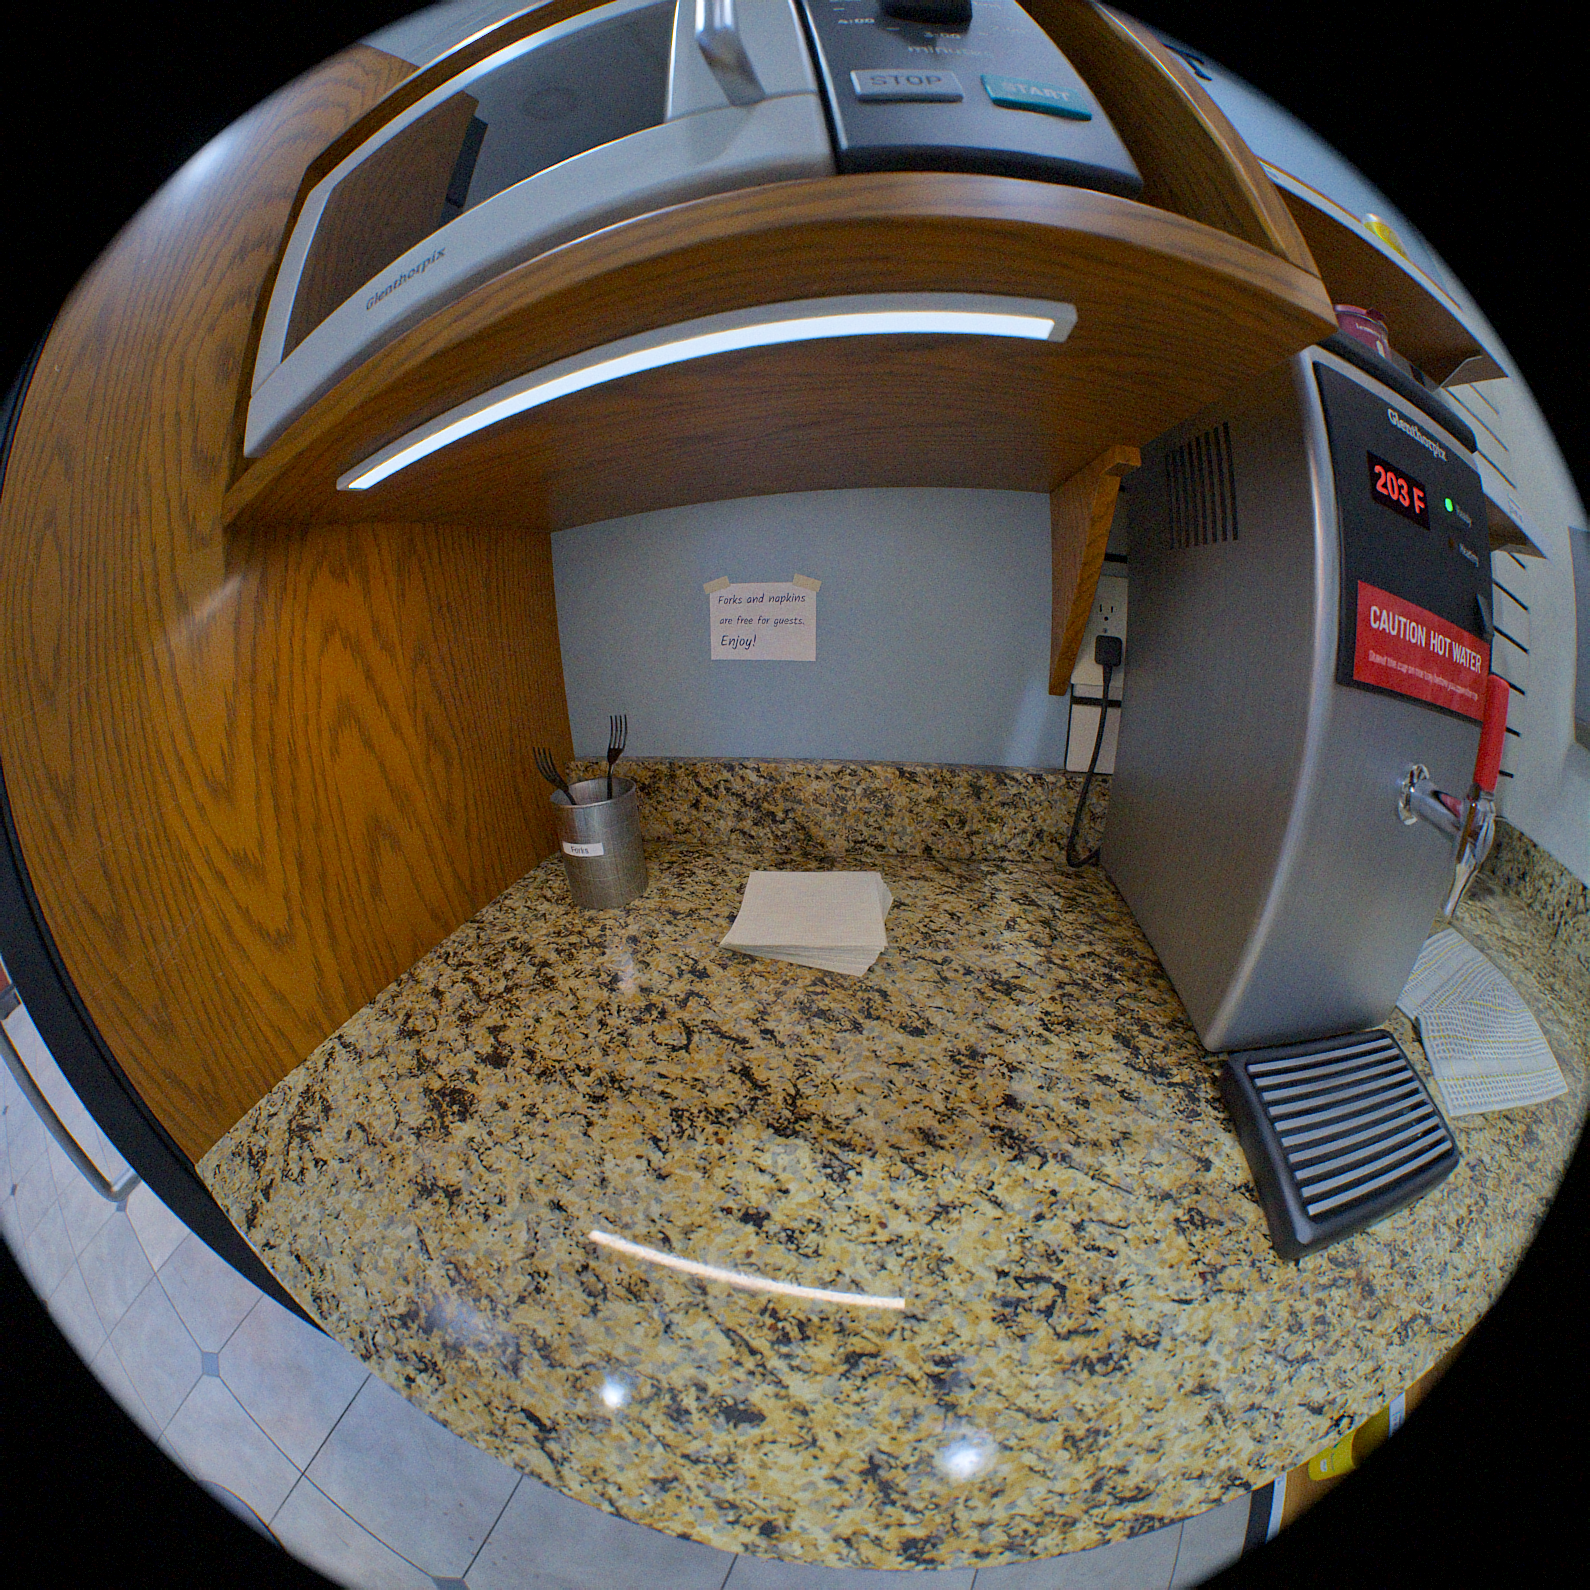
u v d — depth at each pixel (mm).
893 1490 82
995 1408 110
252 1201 162
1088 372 169
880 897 478
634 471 374
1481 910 242
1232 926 242
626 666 624
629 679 629
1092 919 440
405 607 390
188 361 100
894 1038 337
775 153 80
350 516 294
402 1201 204
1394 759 151
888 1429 111
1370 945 186
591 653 628
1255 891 221
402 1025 344
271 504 202
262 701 264
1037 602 482
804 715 593
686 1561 226
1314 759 174
